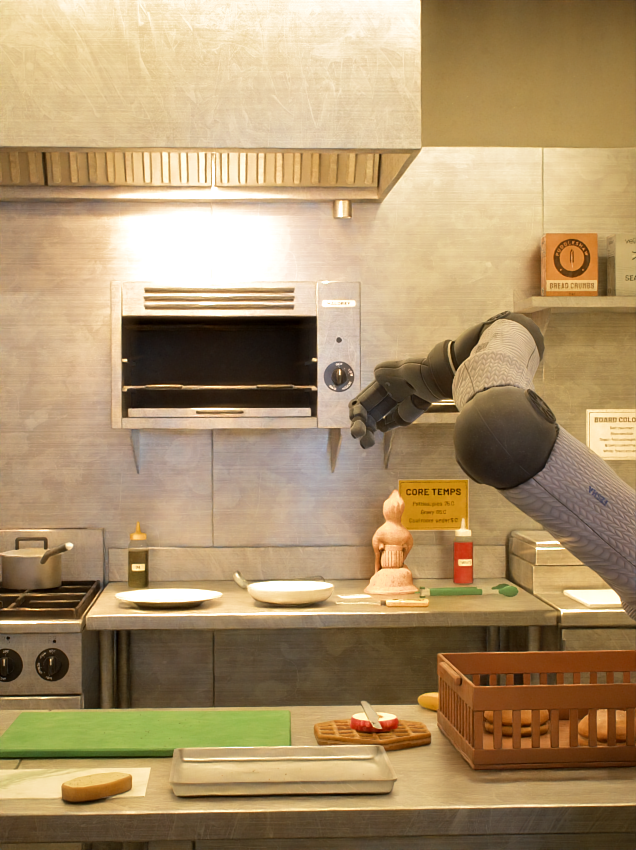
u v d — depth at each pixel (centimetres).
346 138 389.2
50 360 488.5
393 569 454.4
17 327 487.8
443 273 494.6
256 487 492.3
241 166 472.8
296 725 267.9
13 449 488.2
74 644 411.1
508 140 495.9
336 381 446.9
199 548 488.2
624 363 498.0
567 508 147.8
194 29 386.9
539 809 214.4
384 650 495.1
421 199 494.0
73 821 211.1
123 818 211.5
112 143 386.2
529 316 496.2
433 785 225.4
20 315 487.9
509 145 495.9
